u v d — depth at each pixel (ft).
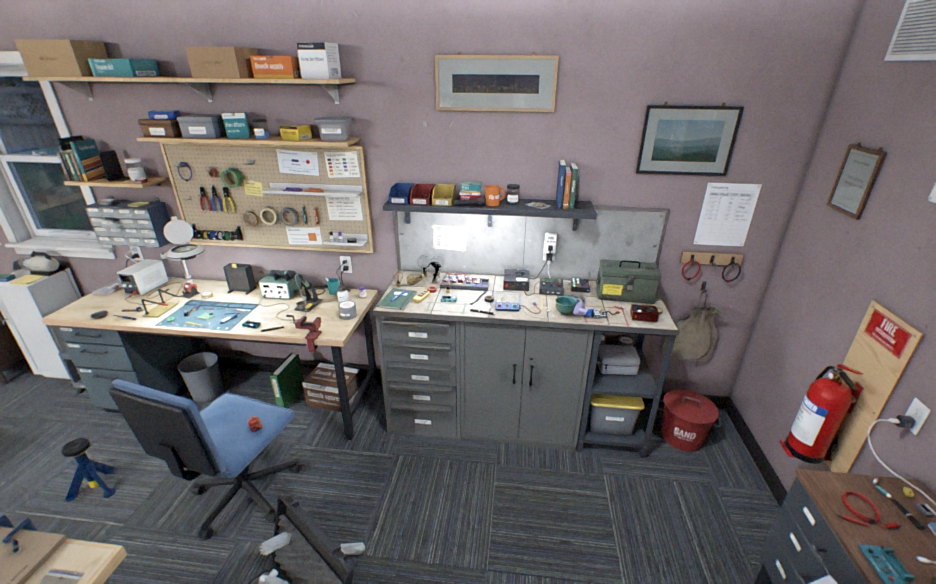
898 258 5.616
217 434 7.060
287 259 9.534
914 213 5.424
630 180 7.971
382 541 7.091
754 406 8.735
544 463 8.496
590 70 7.275
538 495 7.864
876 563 4.219
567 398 8.208
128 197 9.322
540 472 8.308
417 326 7.759
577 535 7.198
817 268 7.127
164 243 9.294
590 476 8.233
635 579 6.587
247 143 7.828
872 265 6.022
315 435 9.107
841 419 6.093
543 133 7.792
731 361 9.361
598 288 8.249
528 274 8.624
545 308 7.853
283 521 6.246
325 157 8.362
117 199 9.153
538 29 7.106
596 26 6.995
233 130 7.927
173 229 7.846
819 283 7.059
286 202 8.864
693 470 8.366
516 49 7.267
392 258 9.226
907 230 5.509
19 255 10.334
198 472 6.685
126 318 8.389
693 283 8.693
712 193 7.899
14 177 9.784
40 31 8.032
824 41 6.736
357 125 8.109
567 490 7.959
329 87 7.616
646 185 7.977
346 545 6.872
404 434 9.107
